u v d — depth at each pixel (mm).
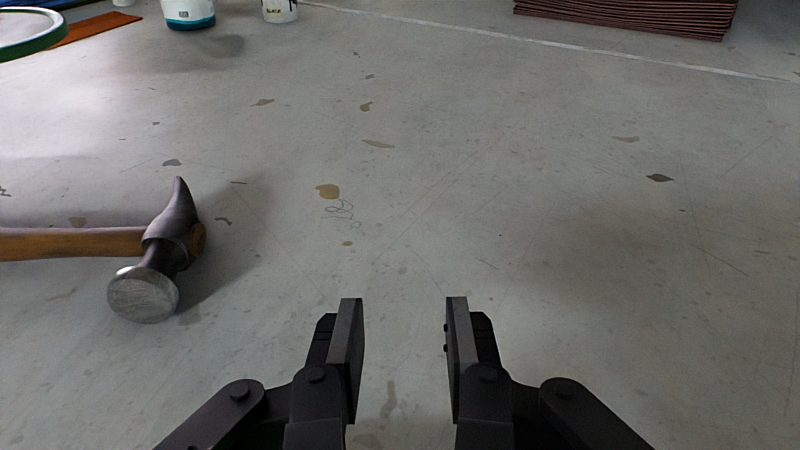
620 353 272
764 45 656
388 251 339
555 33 700
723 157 433
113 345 278
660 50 643
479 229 357
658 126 479
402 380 259
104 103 527
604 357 270
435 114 502
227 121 493
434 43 670
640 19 694
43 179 412
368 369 265
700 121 487
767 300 302
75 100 533
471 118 495
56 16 477
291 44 670
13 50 414
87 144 458
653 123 484
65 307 301
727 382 257
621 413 244
